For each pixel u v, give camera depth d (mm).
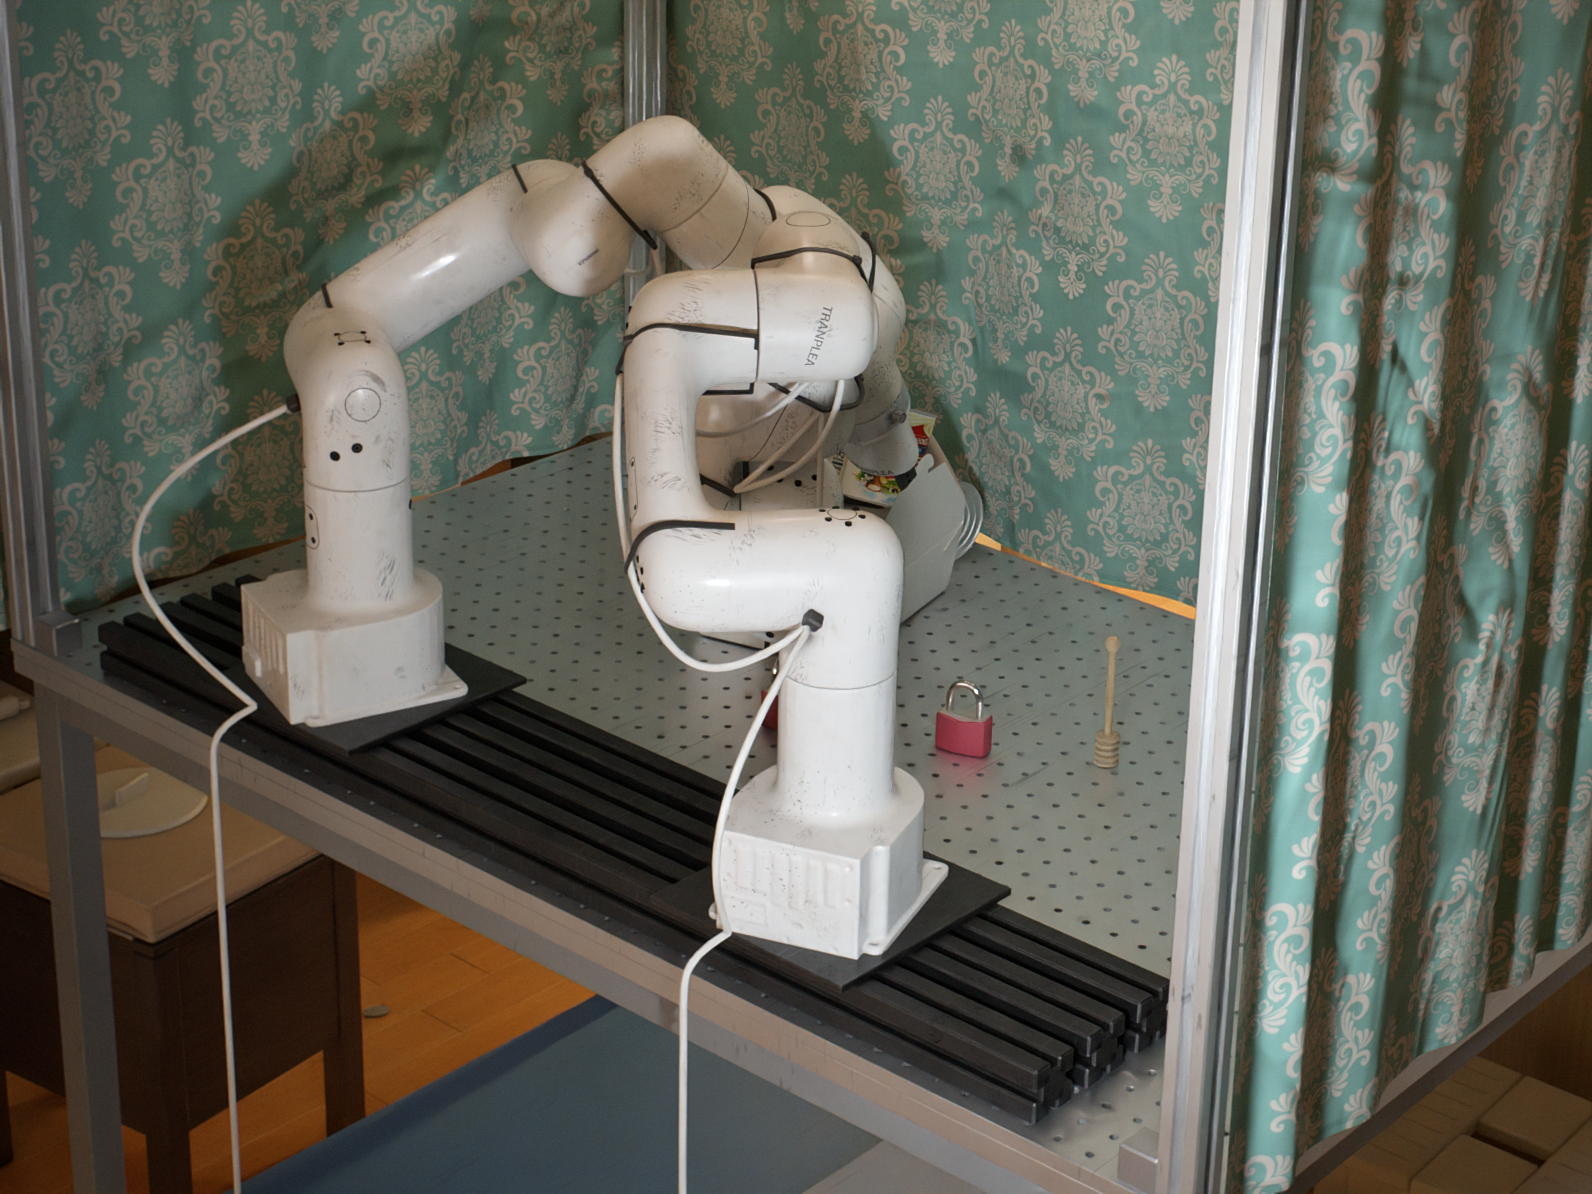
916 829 1995
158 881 2942
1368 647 1750
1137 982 1964
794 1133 2929
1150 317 2589
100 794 3086
